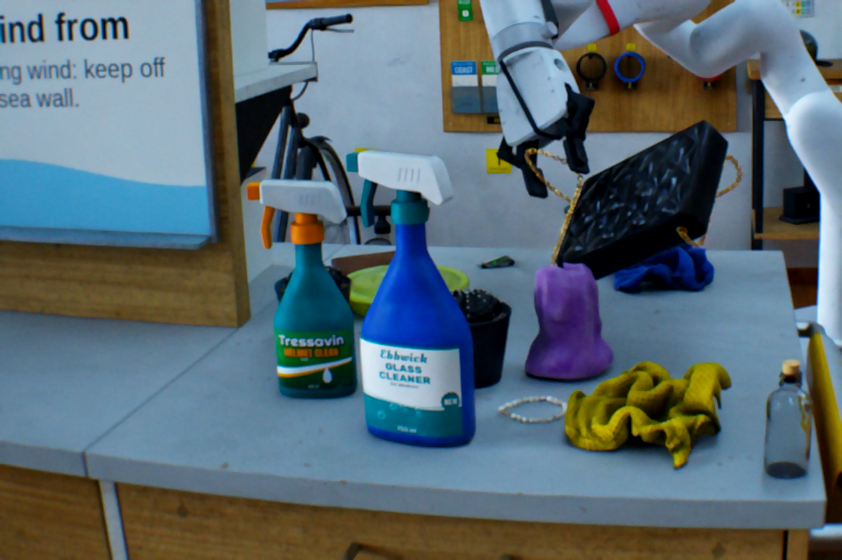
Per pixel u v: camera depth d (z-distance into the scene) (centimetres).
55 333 133.9
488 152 455.4
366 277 144.5
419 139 460.4
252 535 101.2
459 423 100.8
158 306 138.1
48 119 136.0
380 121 462.4
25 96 136.2
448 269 148.9
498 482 93.9
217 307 136.5
